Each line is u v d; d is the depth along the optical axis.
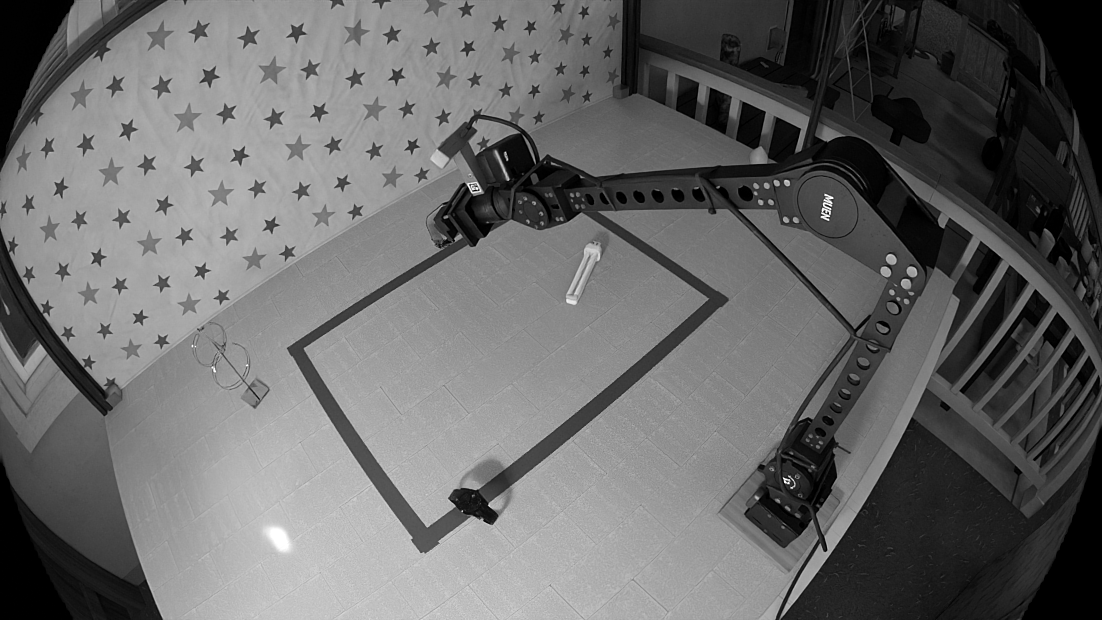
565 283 1.048
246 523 0.728
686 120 1.458
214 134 0.812
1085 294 1.036
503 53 1.192
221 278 1.003
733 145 1.367
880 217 0.318
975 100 3.765
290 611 0.634
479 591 0.671
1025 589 0.521
